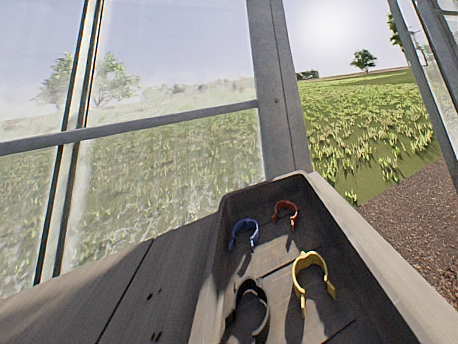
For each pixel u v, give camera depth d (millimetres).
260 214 224
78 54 403
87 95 410
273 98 489
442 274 587
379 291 115
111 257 193
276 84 506
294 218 202
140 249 198
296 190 257
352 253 143
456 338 103
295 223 201
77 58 400
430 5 1042
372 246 165
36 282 293
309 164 471
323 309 124
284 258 163
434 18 1011
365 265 128
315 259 155
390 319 106
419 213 847
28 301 158
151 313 137
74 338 128
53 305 152
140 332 126
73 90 382
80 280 171
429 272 602
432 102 991
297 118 498
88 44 431
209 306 122
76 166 369
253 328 119
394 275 139
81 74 405
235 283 148
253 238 182
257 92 483
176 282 157
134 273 172
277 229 197
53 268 316
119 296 152
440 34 985
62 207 339
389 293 109
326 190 256
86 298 154
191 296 144
